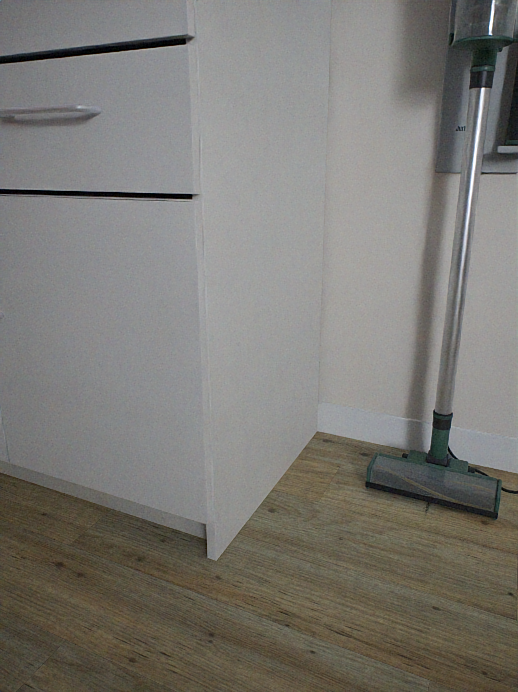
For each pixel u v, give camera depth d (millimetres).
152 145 705
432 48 1003
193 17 646
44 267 852
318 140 1079
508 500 1066
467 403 1169
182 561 904
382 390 1244
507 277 1062
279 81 880
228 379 855
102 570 884
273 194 917
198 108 682
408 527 987
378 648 741
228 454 892
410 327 1174
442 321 1141
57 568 889
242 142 794
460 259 970
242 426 928
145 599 825
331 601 821
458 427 1190
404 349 1194
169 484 873
